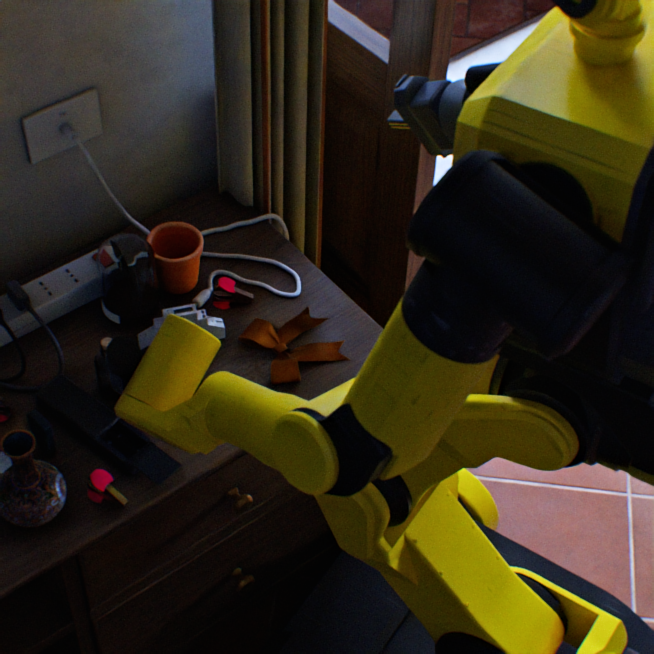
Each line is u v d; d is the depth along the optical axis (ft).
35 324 5.893
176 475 5.412
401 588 5.832
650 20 3.687
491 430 4.502
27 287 5.922
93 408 5.532
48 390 5.589
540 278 3.085
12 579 5.064
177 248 6.106
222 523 5.982
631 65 3.541
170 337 4.404
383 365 3.495
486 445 4.574
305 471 3.769
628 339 3.805
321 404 3.786
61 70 5.772
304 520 6.506
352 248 7.505
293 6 5.867
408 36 6.110
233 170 6.406
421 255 3.326
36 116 5.807
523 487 7.661
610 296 3.143
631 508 7.589
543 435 4.359
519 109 3.433
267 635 6.977
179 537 5.809
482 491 6.926
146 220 6.414
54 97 5.843
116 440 5.477
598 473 7.741
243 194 6.453
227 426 4.136
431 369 3.391
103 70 5.929
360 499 5.235
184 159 6.652
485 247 3.124
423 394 3.456
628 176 3.307
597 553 7.373
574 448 4.382
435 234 3.178
